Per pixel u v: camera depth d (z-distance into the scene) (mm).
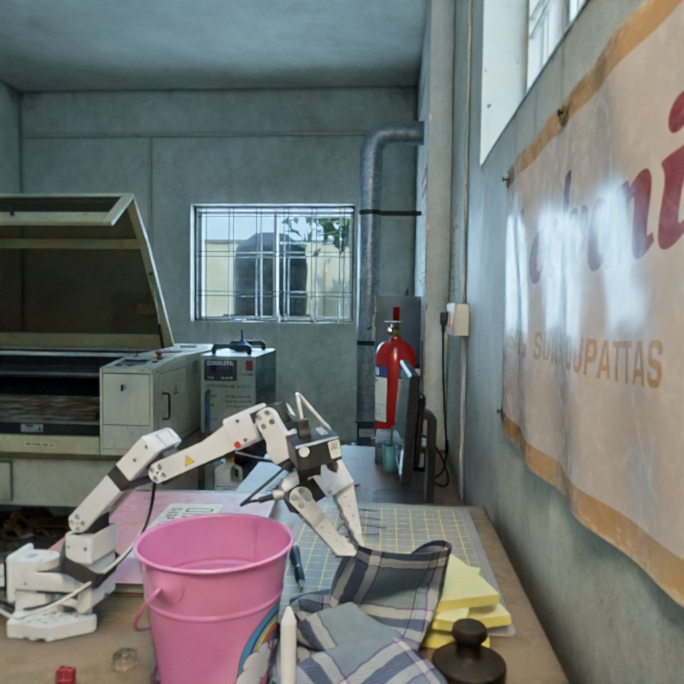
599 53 621
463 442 1651
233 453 688
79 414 3237
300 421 572
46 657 649
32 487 2955
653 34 469
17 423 2883
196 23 4045
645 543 476
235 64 4719
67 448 2848
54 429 2871
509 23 1400
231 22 4024
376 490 1601
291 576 844
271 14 3908
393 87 5144
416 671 576
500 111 1411
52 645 672
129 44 4382
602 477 560
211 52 4502
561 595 723
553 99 796
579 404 609
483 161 1376
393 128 3770
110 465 2920
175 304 5380
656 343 452
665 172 444
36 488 2954
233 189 5290
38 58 4651
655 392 451
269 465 1890
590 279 604
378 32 4143
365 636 626
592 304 596
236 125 5260
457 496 1599
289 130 5228
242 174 5277
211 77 4992
